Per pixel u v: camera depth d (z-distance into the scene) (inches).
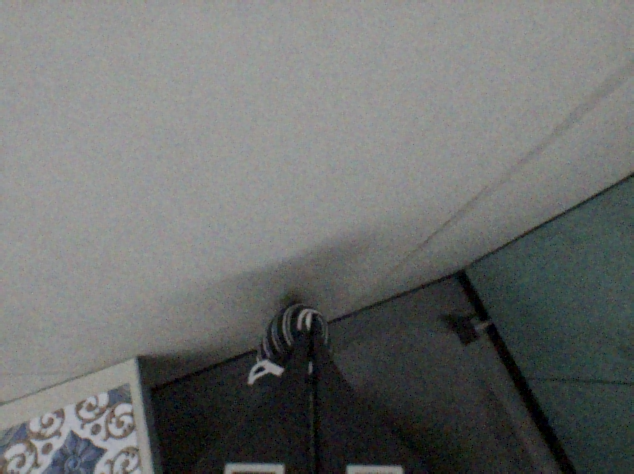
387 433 4.46
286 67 4.12
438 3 4.08
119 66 3.36
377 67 4.70
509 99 6.96
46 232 5.36
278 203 7.44
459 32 4.66
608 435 31.35
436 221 14.69
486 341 48.54
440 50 4.85
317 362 5.66
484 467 41.91
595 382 31.03
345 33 3.98
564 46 5.92
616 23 5.86
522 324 37.84
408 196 10.25
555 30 5.41
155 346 17.25
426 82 5.42
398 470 3.98
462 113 6.77
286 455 4.04
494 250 39.26
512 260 36.41
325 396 4.97
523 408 45.24
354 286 23.89
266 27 3.55
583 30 5.69
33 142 3.79
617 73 7.58
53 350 11.36
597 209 26.20
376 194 9.12
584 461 35.09
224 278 11.01
